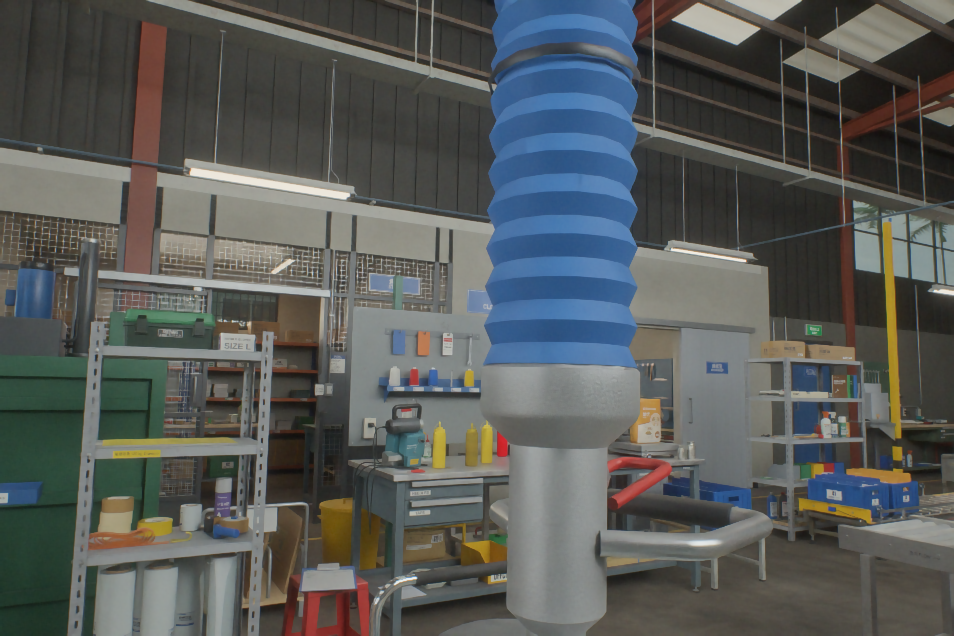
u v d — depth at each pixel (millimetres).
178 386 9481
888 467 10105
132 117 5739
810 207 10251
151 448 2367
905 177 11581
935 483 9839
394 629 3281
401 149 6956
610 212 645
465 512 3519
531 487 635
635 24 700
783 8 8026
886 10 8111
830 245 10422
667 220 8747
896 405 6664
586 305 624
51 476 3201
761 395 6252
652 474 751
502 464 3875
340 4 6752
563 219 632
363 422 4017
